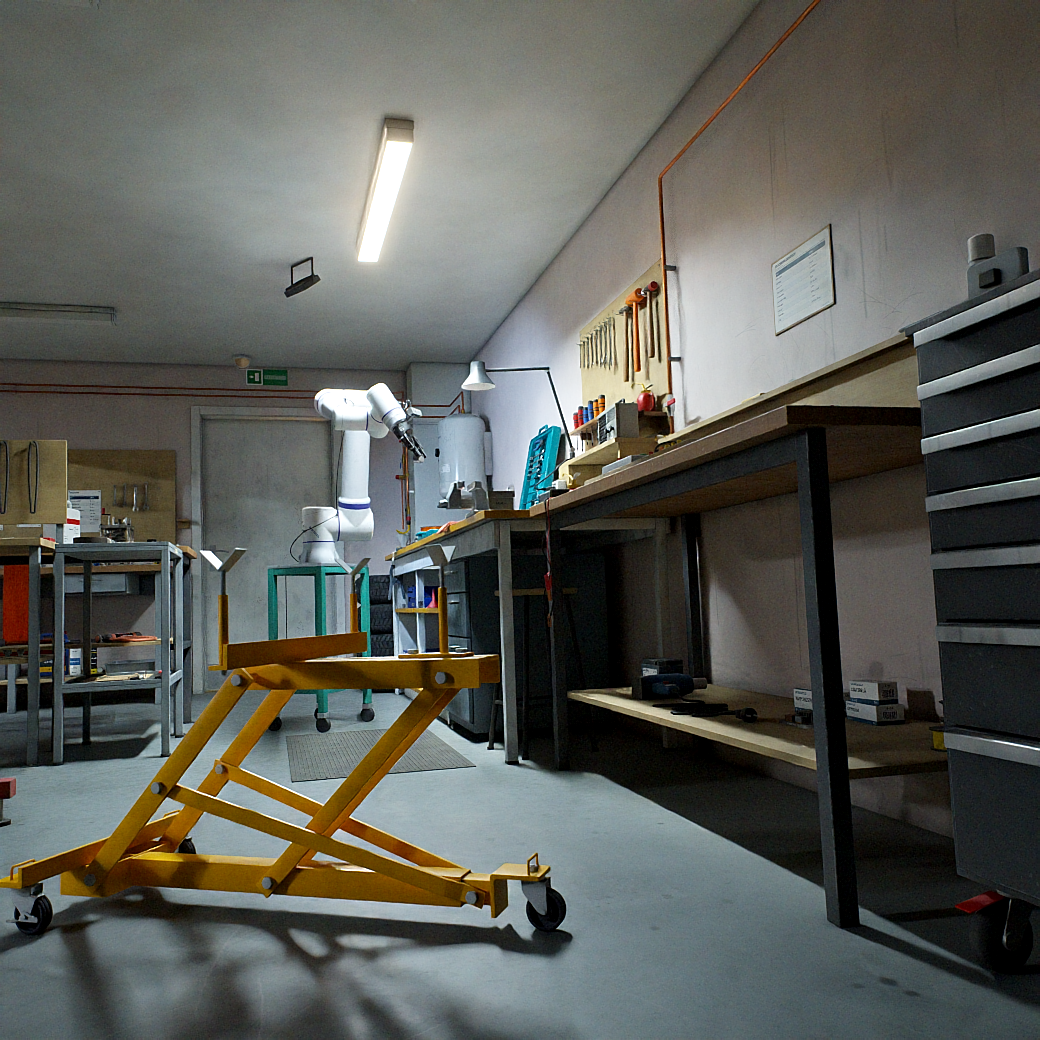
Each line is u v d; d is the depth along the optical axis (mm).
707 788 2790
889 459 2145
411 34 3036
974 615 1405
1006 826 1353
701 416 3358
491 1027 1282
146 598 6710
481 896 1659
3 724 5279
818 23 2633
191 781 3237
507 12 2942
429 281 5332
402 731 1713
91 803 2932
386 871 1696
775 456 1794
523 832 2340
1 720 5497
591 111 3549
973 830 1416
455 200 4279
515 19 2978
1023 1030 1230
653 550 3569
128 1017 1365
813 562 1666
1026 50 1927
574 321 4725
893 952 1498
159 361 6819
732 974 1430
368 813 2623
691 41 3133
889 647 2362
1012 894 1369
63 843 2429
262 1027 1312
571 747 3648
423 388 7075
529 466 5236
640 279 3843
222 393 6971
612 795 2738
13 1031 1339
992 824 1379
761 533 2962
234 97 3370
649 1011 1313
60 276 5068
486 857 2125
